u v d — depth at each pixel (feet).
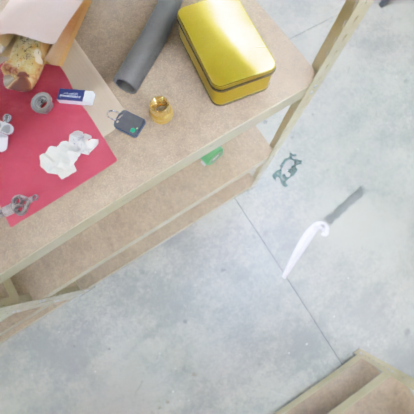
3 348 4.321
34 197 1.724
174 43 1.907
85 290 4.231
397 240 4.619
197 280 4.522
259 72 1.626
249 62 1.640
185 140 1.787
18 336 4.355
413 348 4.321
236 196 4.583
